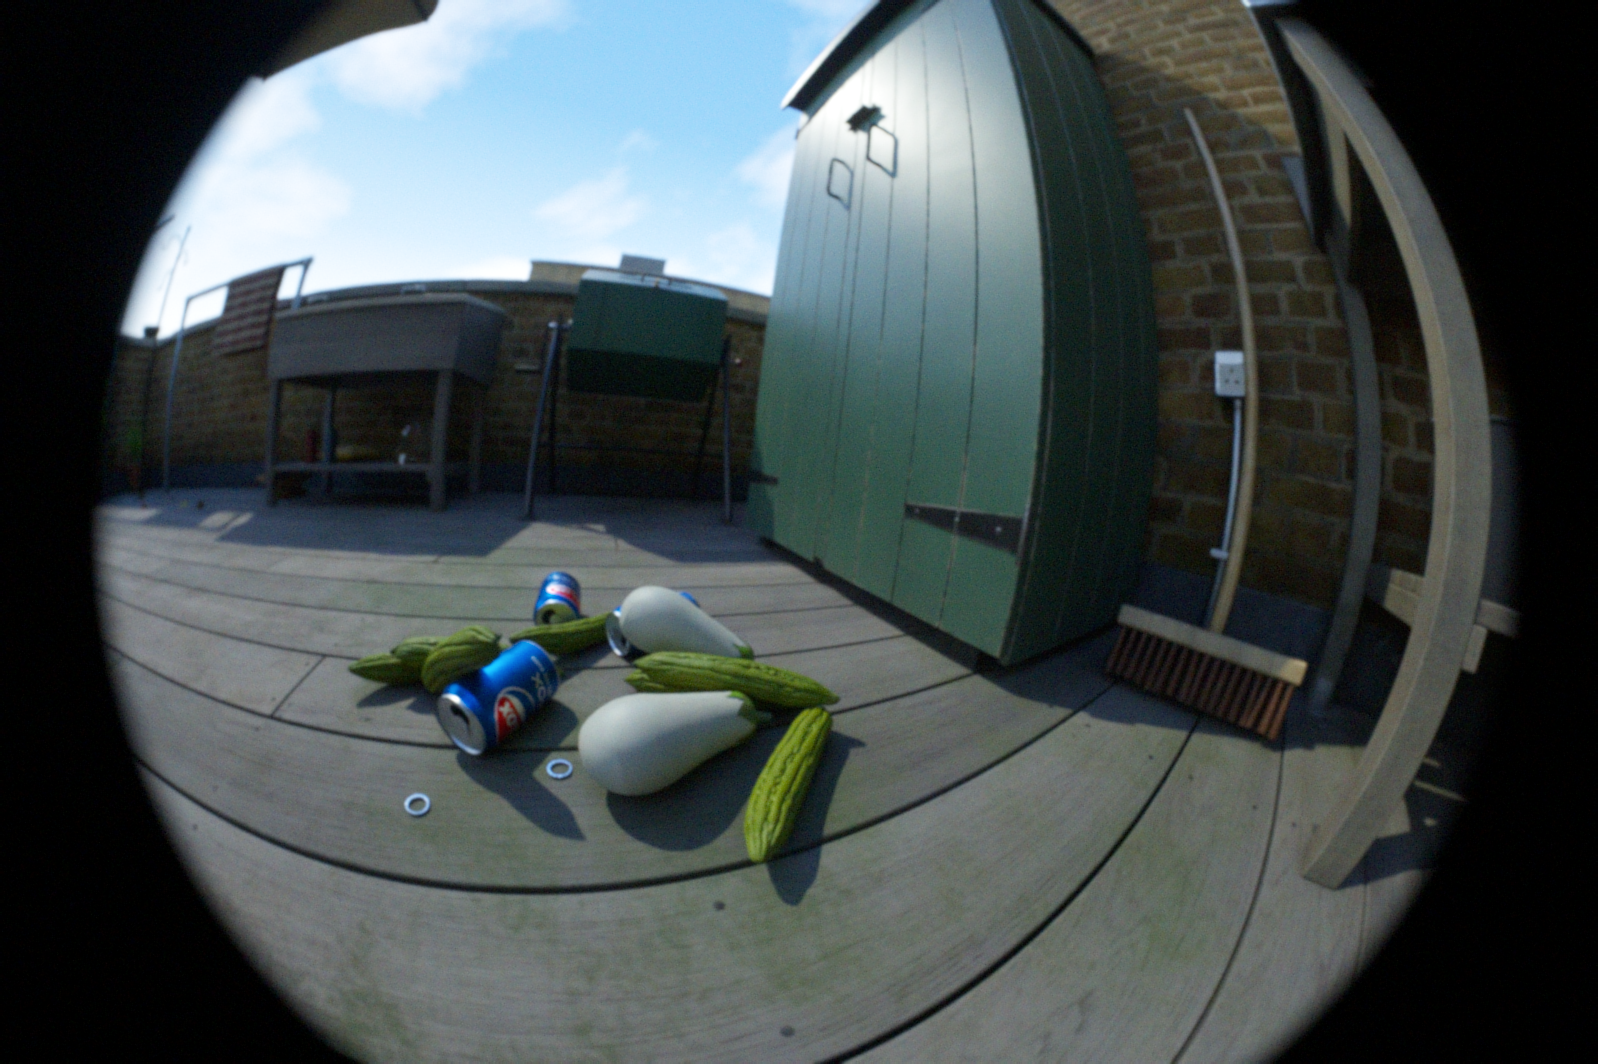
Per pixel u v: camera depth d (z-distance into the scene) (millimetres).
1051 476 438
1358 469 231
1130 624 456
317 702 173
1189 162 405
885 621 685
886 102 610
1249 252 373
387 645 315
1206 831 168
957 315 516
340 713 183
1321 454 328
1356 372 206
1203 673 346
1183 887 126
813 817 253
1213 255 451
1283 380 382
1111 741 330
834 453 805
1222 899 96
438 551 688
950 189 497
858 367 735
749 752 323
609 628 464
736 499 2280
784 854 219
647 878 175
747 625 610
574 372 1329
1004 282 438
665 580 772
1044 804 255
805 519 904
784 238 1080
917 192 565
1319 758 168
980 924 152
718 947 136
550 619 443
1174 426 615
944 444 548
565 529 1093
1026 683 477
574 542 961
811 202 928
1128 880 154
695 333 1405
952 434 535
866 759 327
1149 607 654
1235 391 456
